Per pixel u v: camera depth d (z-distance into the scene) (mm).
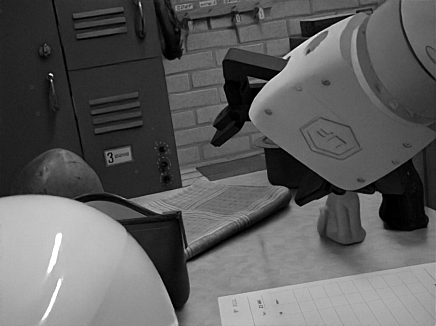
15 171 1995
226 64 444
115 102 2037
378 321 509
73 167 647
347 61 377
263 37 2710
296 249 671
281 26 2722
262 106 432
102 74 2008
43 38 1937
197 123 2709
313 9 2745
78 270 320
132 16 1996
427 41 333
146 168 2110
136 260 359
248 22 2680
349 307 538
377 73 363
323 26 2539
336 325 512
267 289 590
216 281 623
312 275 607
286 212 784
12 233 335
